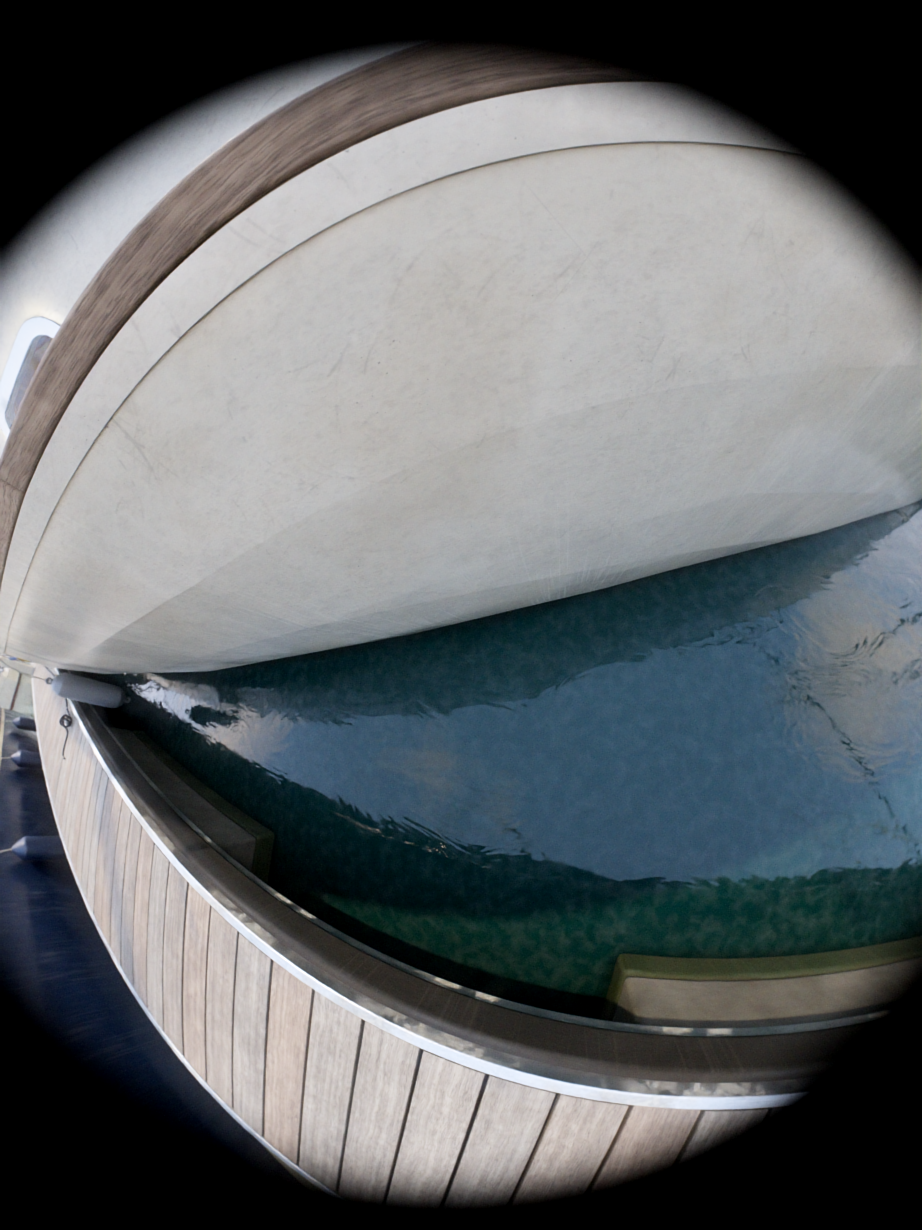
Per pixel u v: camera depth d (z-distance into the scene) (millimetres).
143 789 824
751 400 269
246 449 260
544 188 103
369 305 173
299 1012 343
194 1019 358
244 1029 334
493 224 128
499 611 1002
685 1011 324
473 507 429
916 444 296
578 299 182
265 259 120
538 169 91
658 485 435
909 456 339
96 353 121
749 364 221
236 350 174
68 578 327
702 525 593
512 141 74
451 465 345
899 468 389
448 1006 352
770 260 115
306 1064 287
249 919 478
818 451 355
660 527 572
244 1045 313
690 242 123
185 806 976
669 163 72
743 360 218
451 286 169
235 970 412
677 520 552
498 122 63
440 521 445
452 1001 366
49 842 962
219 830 911
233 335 162
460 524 462
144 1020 552
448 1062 255
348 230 120
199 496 289
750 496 486
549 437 325
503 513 456
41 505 198
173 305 122
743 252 118
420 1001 357
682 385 257
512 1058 250
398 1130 186
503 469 366
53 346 96
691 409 291
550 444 336
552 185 101
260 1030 330
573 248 143
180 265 101
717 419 304
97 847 725
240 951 427
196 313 135
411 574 575
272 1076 268
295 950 430
